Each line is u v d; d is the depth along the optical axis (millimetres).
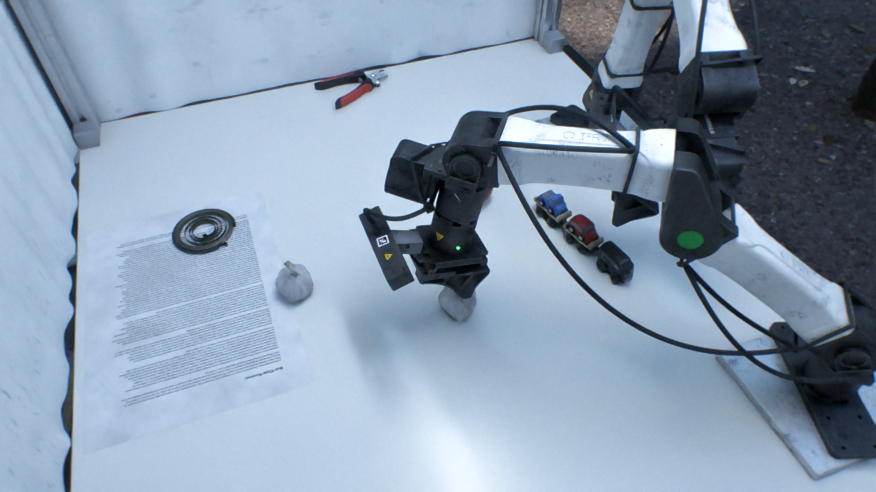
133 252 1016
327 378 855
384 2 1299
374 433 800
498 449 784
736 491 747
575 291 957
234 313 931
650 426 805
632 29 952
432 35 1394
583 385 846
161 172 1153
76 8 1103
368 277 978
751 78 731
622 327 911
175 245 1020
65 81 1148
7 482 643
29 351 763
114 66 1199
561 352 882
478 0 1370
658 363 869
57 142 1100
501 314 928
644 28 949
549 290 958
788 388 825
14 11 1034
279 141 1215
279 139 1219
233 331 909
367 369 864
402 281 747
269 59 1298
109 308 938
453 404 827
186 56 1236
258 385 848
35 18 1051
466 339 898
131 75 1222
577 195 1105
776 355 860
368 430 803
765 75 2844
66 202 1054
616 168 647
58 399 821
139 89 1246
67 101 1166
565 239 1032
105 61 1185
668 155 623
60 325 900
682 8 785
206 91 1300
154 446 789
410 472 765
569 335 901
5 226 783
